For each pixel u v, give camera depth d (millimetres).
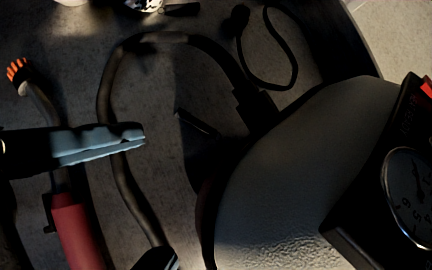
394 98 109
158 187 235
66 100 216
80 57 232
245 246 87
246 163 124
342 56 367
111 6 262
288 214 82
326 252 65
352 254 55
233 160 132
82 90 226
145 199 227
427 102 98
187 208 241
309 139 103
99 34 247
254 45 336
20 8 208
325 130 104
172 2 300
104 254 195
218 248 110
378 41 303
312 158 92
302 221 77
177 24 293
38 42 213
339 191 76
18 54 200
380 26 288
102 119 213
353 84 138
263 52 340
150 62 265
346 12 321
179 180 246
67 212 161
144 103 251
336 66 389
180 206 239
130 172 228
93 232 182
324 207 75
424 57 233
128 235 210
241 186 111
